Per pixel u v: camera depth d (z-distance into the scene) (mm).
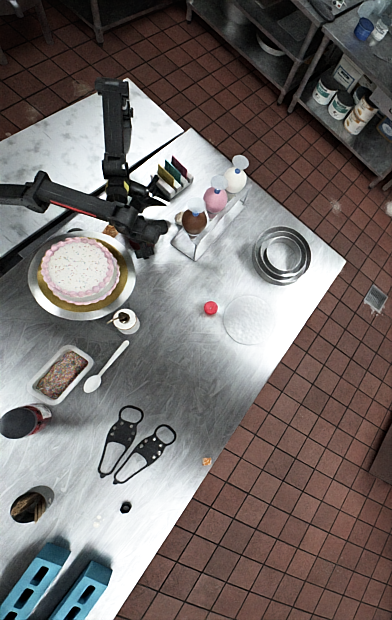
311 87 2677
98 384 1023
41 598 815
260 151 2552
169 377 1157
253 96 2627
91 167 1176
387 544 2337
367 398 2557
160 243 1244
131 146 1274
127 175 1033
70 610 823
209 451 1168
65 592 847
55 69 1863
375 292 2833
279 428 2152
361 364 2601
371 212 3011
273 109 2704
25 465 875
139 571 958
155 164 1294
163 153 1321
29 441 894
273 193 2534
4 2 1427
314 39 2453
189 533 1722
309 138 2835
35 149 1082
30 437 898
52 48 1875
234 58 2607
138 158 1280
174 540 1674
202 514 1783
